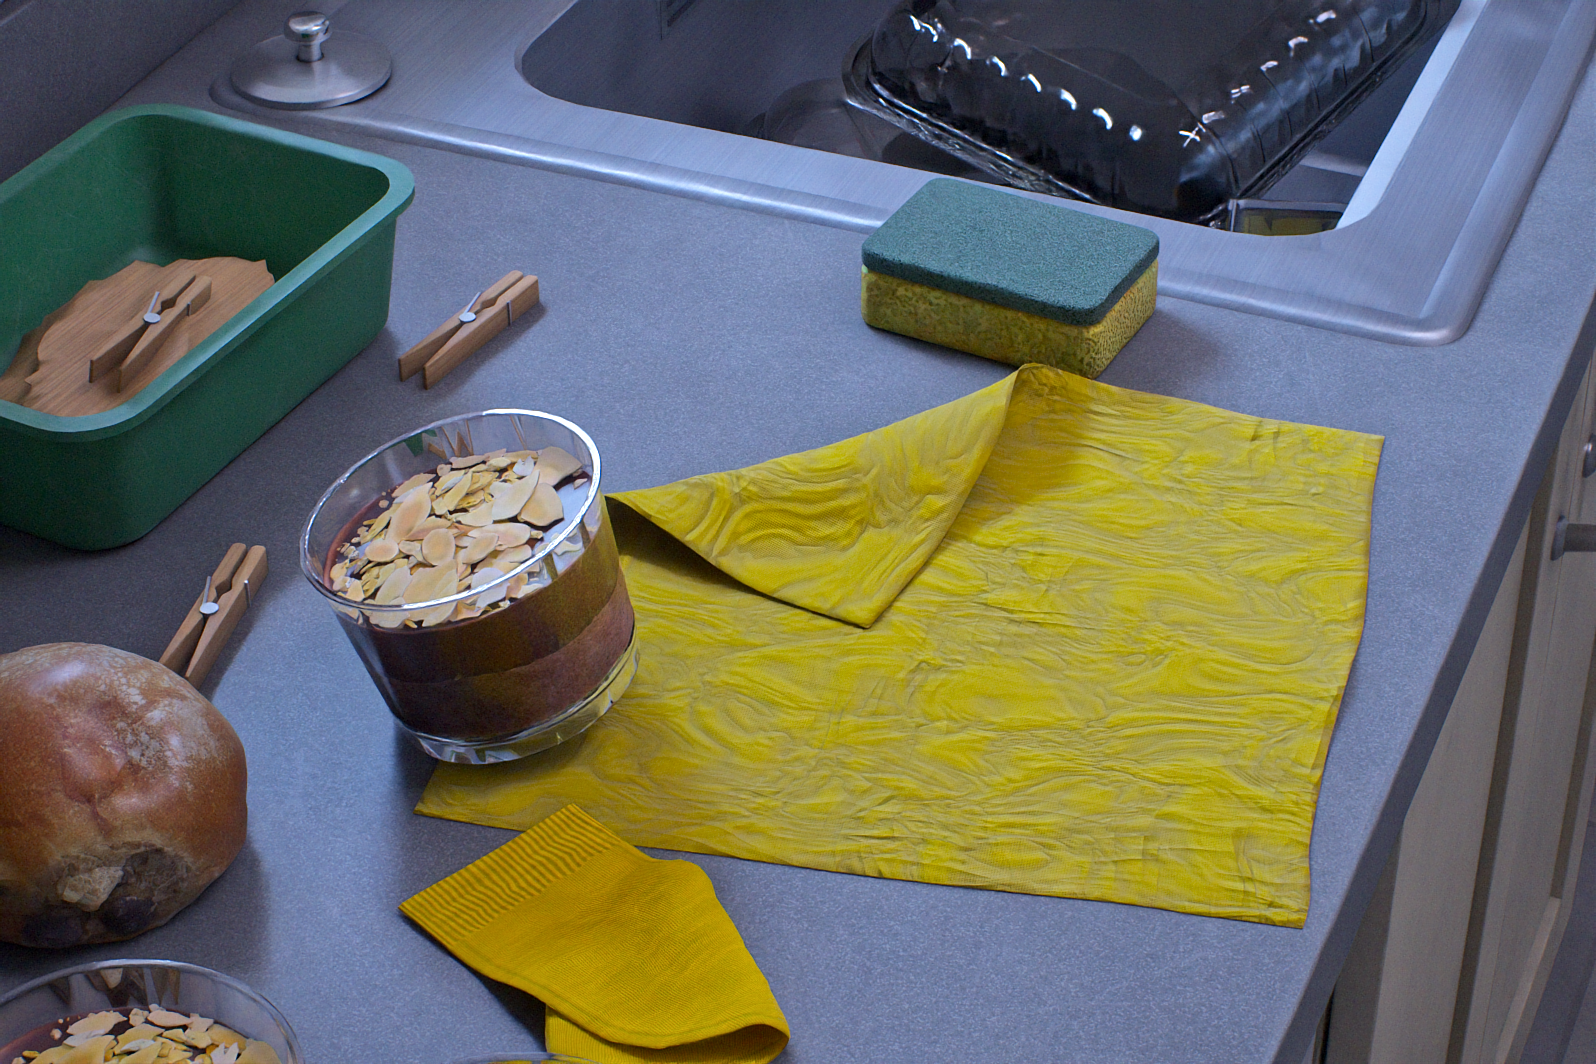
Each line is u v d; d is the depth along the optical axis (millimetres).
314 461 1129
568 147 1307
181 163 1220
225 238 1226
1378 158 1383
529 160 1300
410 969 918
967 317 1172
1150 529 1091
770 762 992
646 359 1181
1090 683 1023
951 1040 893
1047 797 977
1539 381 1166
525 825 969
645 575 1071
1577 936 2265
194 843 922
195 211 1227
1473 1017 1603
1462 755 1371
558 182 1289
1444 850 1388
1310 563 1074
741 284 1223
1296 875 947
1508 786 1503
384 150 1313
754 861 955
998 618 1051
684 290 1220
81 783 907
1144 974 914
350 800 979
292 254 1214
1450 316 1195
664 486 1089
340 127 1327
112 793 911
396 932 931
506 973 908
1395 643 1039
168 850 916
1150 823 967
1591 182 1287
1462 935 1538
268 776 989
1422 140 1310
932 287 1174
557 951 913
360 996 909
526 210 1271
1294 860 952
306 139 1195
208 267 1186
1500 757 1491
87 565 1079
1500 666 1431
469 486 991
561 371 1175
